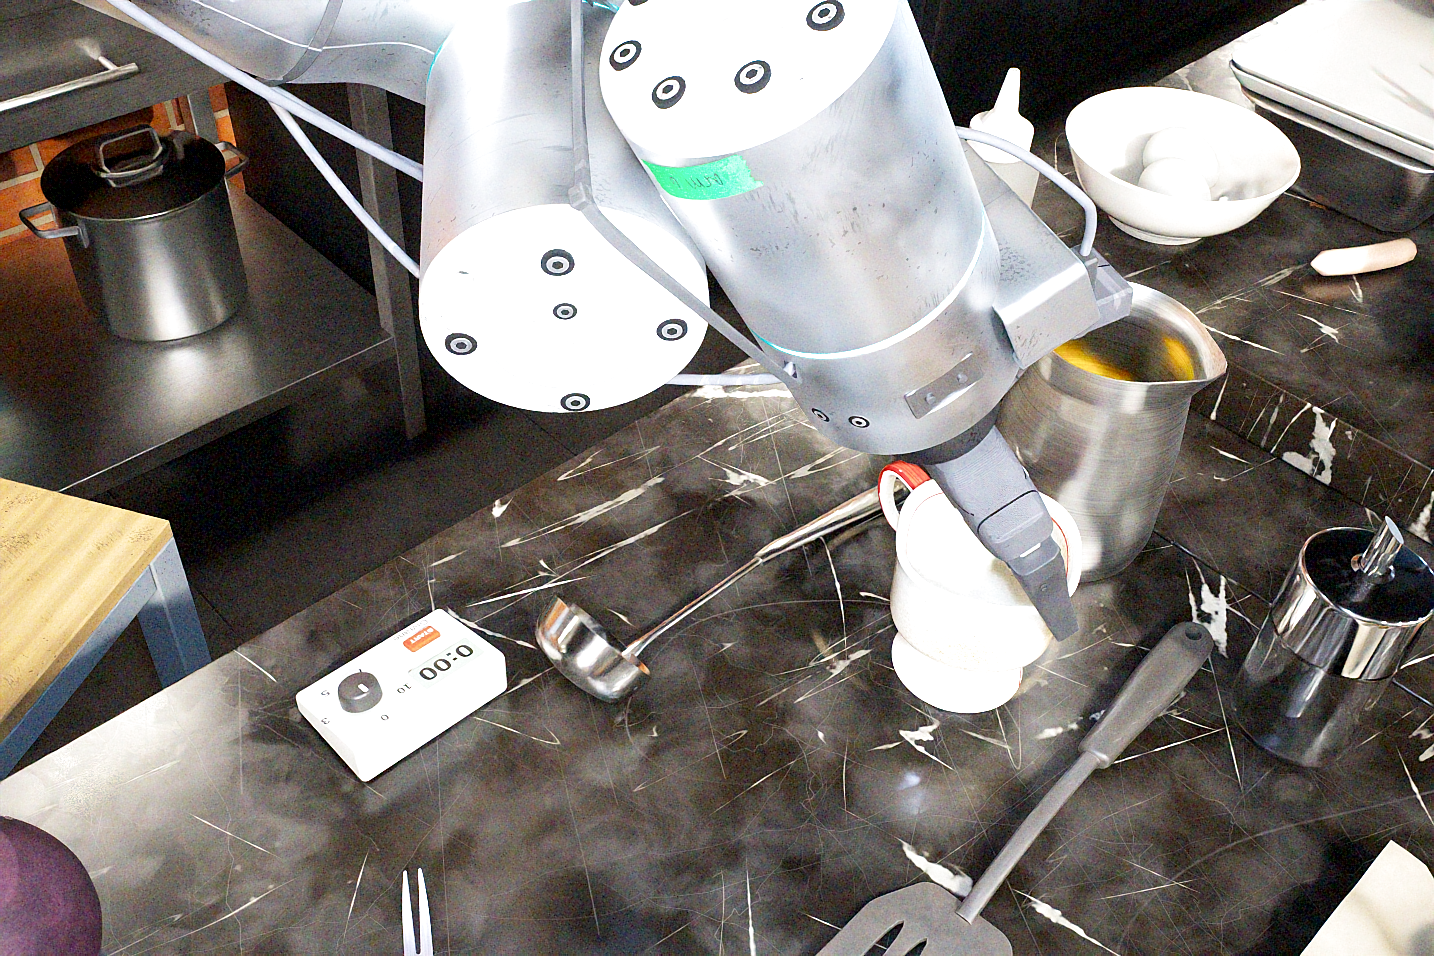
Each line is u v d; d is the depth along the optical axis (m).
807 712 0.730
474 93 0.480
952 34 2.711
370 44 0.502
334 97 2.073
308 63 0.492
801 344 0.492
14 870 0.540
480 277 0.447
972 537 0.749
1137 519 0.776
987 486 0.581
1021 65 2.959
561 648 0.686
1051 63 3.045
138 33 1.542
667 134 0.412
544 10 0.494
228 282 2.048
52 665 0.918
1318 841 0.690
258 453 2.230
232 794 0.676
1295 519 0.858
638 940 0.632
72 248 1.947
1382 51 1.056
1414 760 0.729
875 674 0.751
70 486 1.820
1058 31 2.993
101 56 1.525
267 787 0.680
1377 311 0.938
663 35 0.427
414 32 0.509
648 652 0.754
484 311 0.459
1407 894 0.649
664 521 0.828
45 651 0.921
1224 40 3.514
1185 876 0.671
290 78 0.504
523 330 0.467
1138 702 0.725
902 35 0.416
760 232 0.438
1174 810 0.698
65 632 0.933
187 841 0.657
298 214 2.366
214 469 2.198
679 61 0.417
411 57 0.520
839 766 0.706
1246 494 0.872
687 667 0.748
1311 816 0.700
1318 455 0.875
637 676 0.695
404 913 0.629
